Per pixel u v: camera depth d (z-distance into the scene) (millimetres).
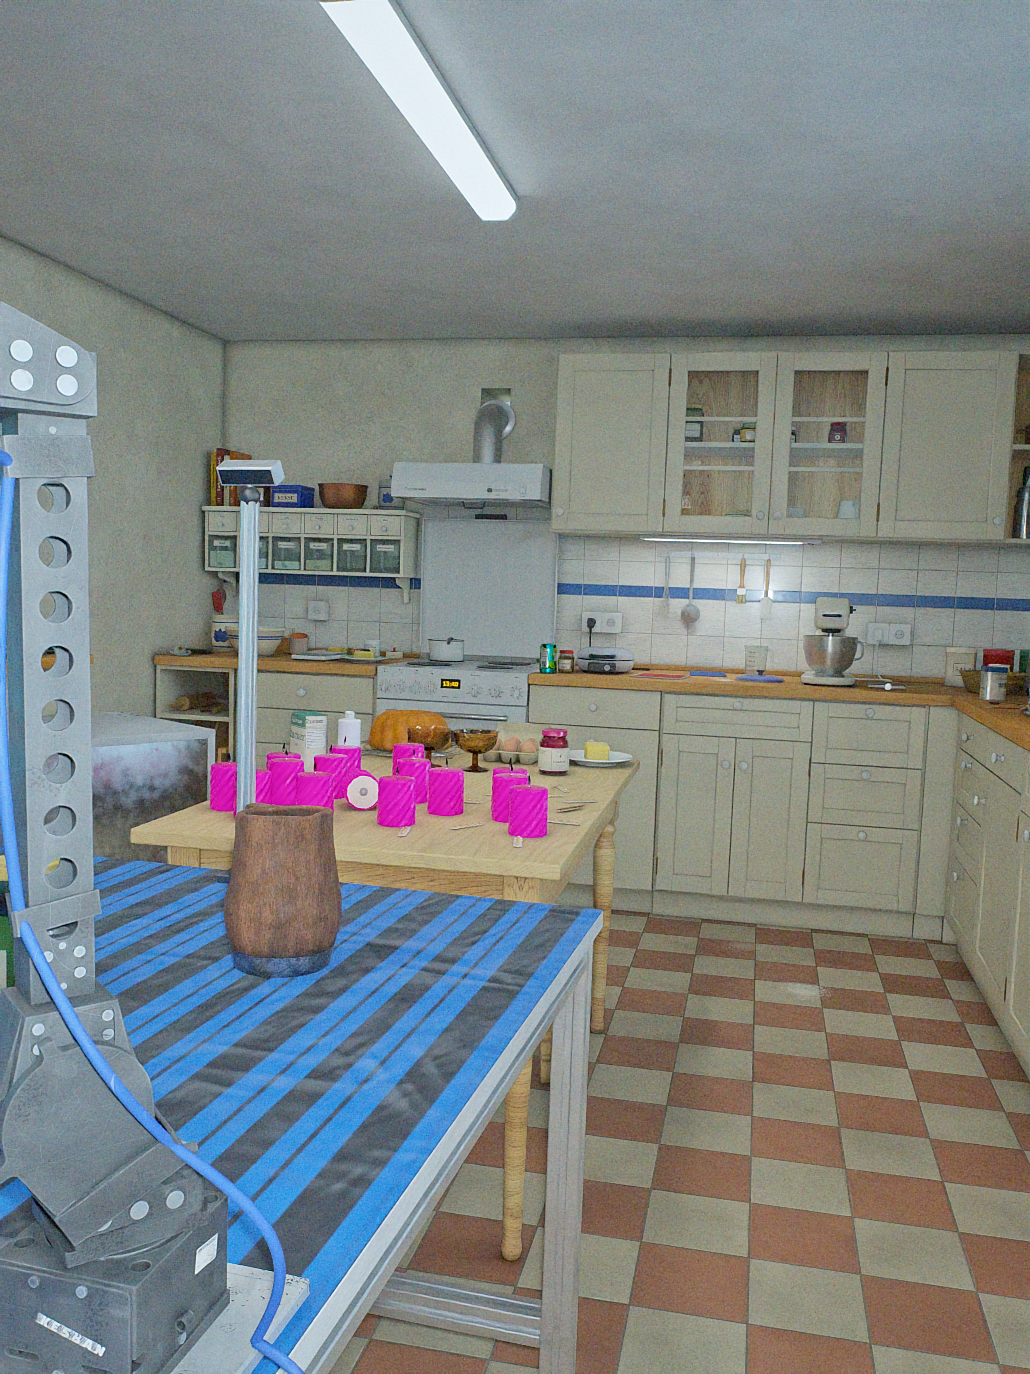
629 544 4859
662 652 4869
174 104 2584
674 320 4465
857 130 2595
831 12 2077
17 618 574
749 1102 2807
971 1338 1936
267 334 4983
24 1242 622
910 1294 2053
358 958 1339
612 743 4346
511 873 1973
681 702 4280
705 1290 2043
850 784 4185
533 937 1444
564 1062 1566
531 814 2152
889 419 4300
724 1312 1982
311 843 1258
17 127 2751
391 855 2016
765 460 4405
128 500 4459
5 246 3673
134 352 4444
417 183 3039
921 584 4631
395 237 3520
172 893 1586
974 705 3695
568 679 4340
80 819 592
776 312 4283
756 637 4783
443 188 3070
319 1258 744
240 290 4237
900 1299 2037
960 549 4590
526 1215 2267
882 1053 3140
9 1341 602
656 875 4354
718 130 2622
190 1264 634
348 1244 761
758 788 4255
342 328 4813
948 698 4065
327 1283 718
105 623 4349
